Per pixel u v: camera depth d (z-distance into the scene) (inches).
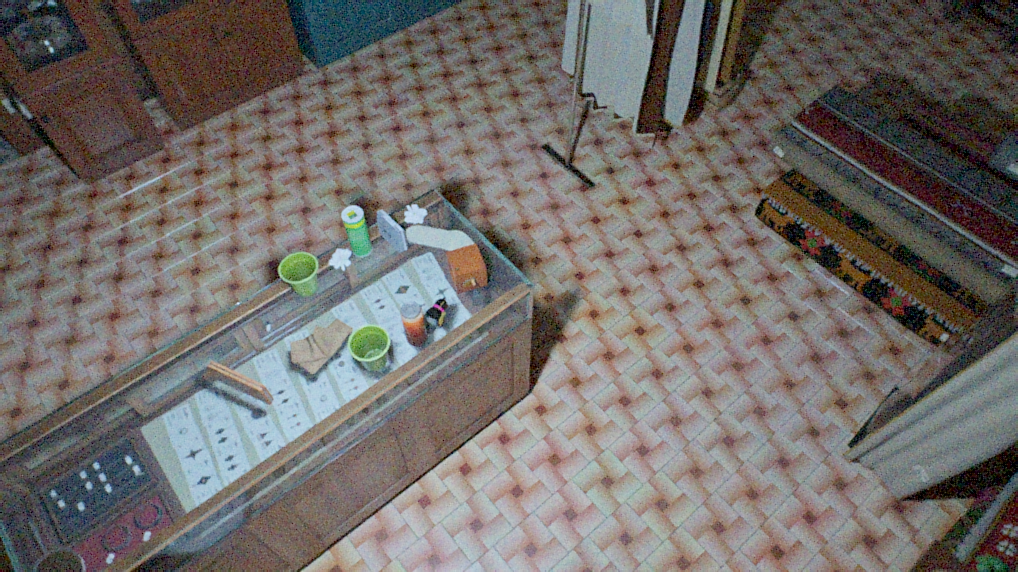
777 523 102.77
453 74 162.30
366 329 78.04
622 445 109.69
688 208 138.58
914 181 113.61
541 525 102.43
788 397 114.68
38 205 138.14
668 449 109.35
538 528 102.17
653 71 124.98
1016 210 110.07
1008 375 77.65
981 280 111.09
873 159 116.73
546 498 104.74
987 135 151.40
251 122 152.43
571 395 114.67
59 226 135.08
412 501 104.37
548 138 150.01
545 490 105.44
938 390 85.91
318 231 134.62
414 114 154.22
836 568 99.12
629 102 128.18
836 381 116.42
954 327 112.02
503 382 102.50
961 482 106.48
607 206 138.78
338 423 76.17
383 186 141.73
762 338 121.21
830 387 115.77
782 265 130.58
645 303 125.33
